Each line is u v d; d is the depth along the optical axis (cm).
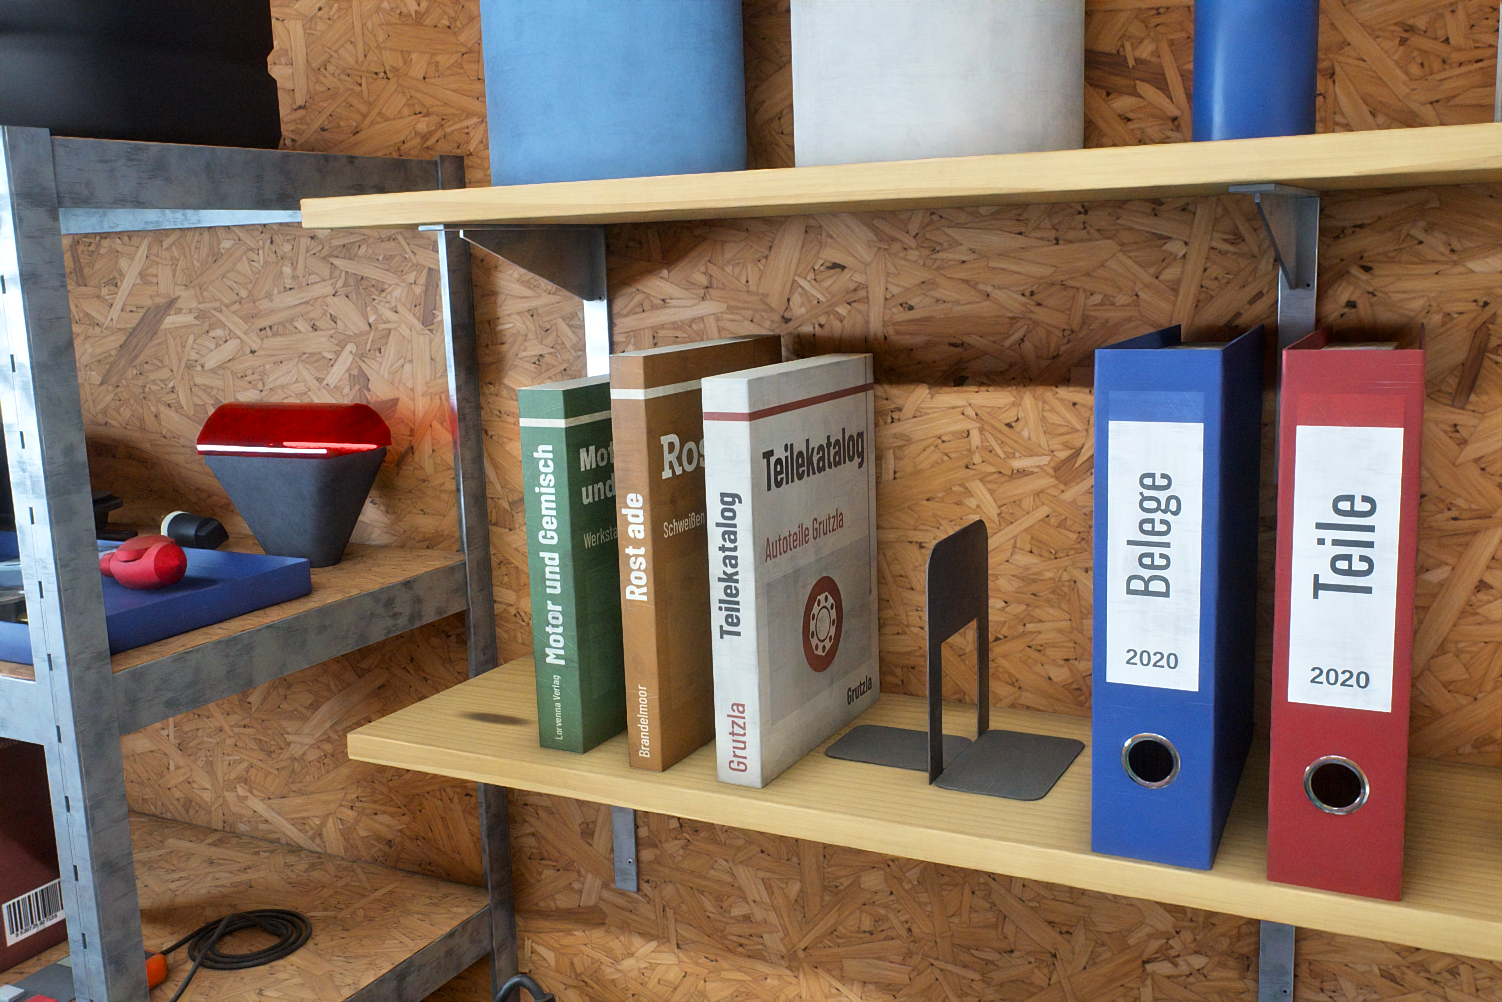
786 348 116.0
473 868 141.6
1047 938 114.1
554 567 103.1
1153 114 99.7
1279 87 81.5
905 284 110.3
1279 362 98.3
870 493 111.2
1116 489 80.8
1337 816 78.2
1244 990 107.3
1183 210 99.9
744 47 113.2
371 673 143.6
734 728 97.1
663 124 97.0
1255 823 88.5
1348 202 95.0
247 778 154.8
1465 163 69.5
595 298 123.2
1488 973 99.1
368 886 141.9
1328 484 75.5
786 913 125.3
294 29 134.2
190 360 148.0
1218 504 78.5
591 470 103.9
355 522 131.0
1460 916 75.7
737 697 96.6
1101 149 77.4
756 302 116.6
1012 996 116.4
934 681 95.9
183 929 134.0
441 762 107.4
